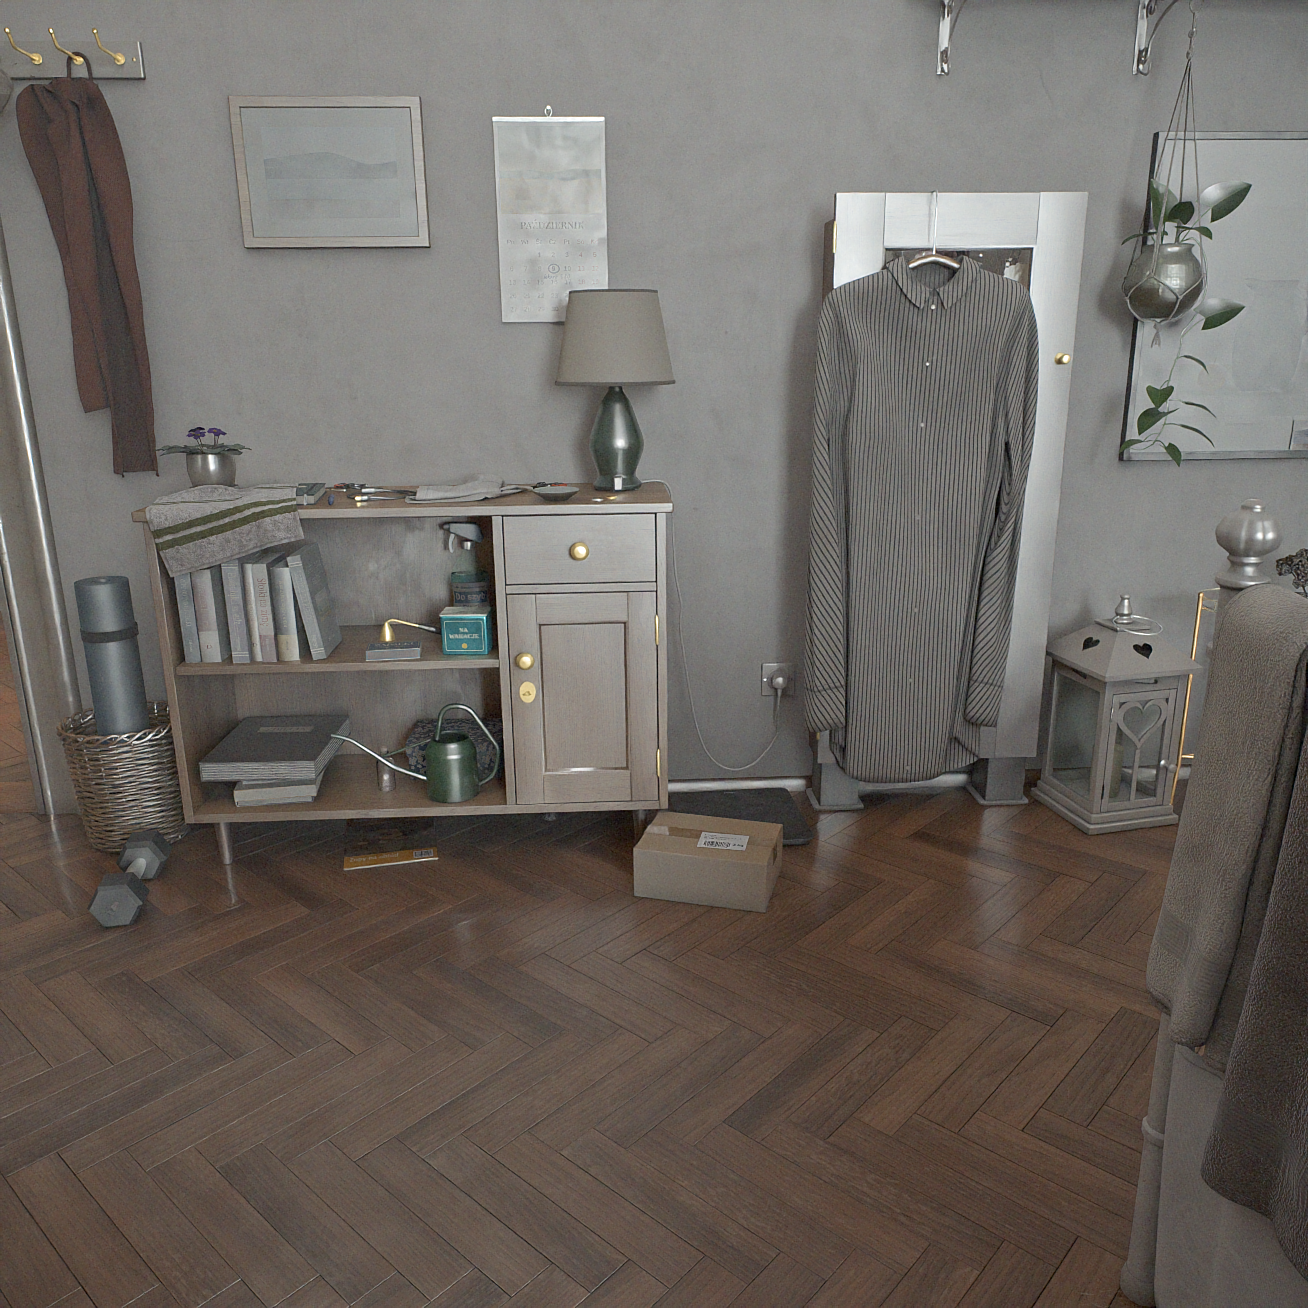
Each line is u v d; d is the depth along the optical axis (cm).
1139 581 267.4
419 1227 140.1
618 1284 131.3
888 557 242.4
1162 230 243.5
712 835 226.4
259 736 247.1
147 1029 181.7
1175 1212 116.1
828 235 234.7
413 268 238.5
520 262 238.6
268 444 247.2
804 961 199.8
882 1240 137.3
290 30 224.5
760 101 232.9
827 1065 170.9
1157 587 268.1
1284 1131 93.2
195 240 234.6
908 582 244.2
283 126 228.0
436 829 256.5
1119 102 236.8
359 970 198.4
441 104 229.8
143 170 230.3
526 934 210.0
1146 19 232.2
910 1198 144.1
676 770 274.7
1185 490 261.7
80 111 219.5
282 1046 176.9
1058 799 261.7
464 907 220.5
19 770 295.5
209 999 190.0
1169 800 254.5
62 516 249.2
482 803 236.4
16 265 234.1
